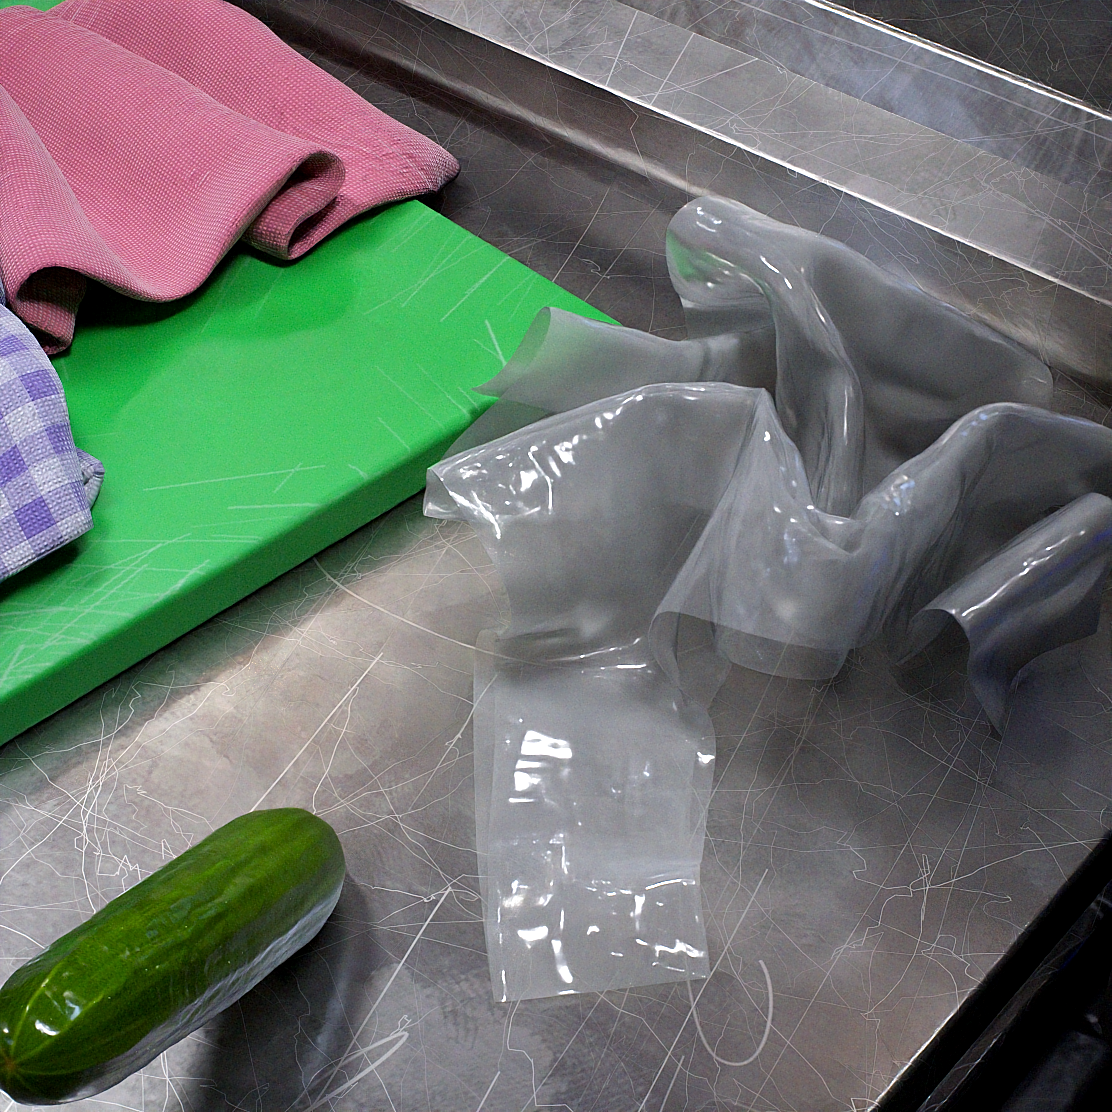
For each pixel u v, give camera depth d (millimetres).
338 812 718
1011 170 861
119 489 790
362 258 881
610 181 954
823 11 899
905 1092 656
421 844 709
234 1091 647
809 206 905
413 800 721
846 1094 647
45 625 744
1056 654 767
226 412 818
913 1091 662
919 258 885
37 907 691
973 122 871
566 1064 654
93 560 765
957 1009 668
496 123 983
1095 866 712
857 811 719
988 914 692
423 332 850
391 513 813
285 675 758
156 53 952
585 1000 669
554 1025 663
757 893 697
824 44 899
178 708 748
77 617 747
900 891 698
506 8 946
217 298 864
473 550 800
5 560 741
